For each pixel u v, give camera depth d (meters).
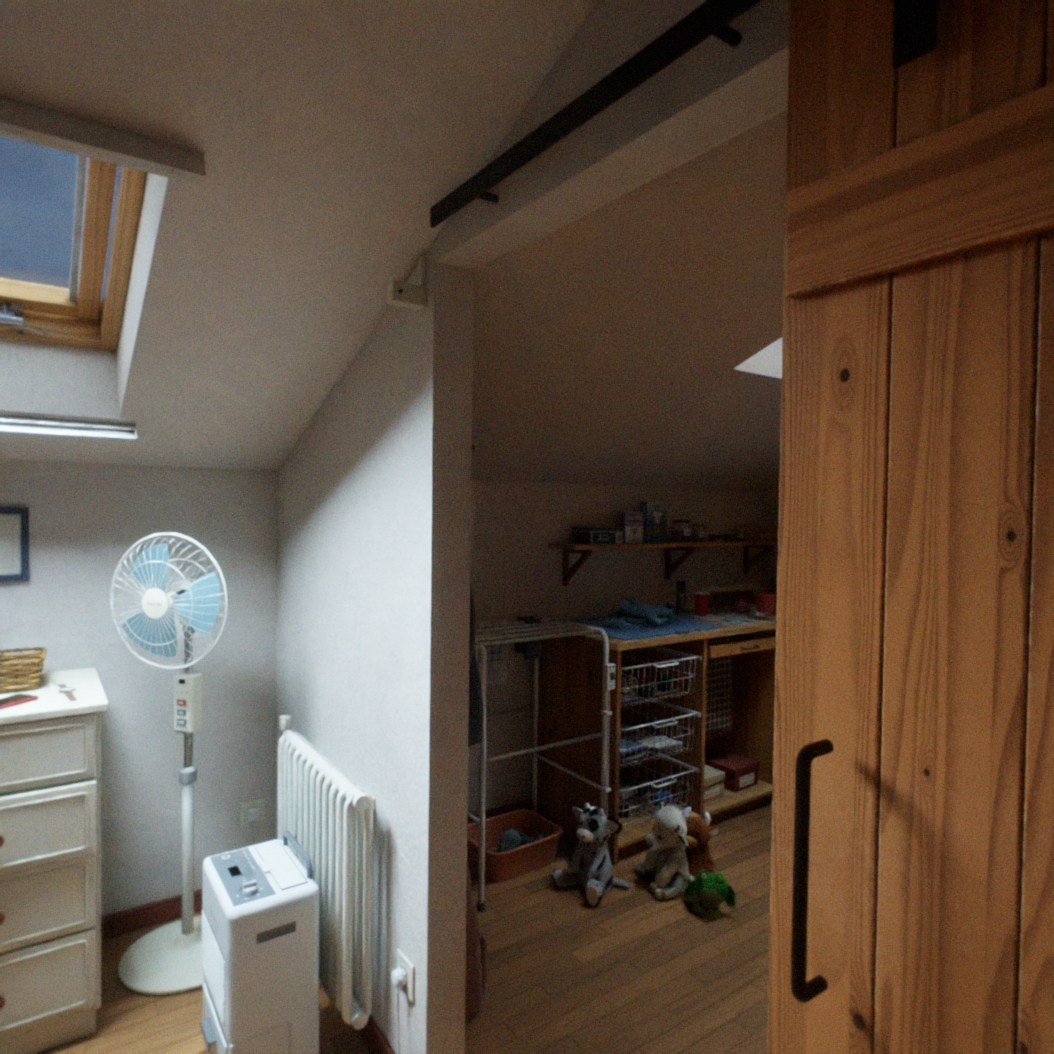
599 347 2.110
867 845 0.681
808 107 0.732
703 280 1.872
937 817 0.628
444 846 1.575
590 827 2.538
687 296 1.933
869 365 0.679
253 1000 1.583
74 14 0.956
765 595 3.564
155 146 1.154
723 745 3.624
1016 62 0.577
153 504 2.293
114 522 2.231
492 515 3.044
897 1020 0.658
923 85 0.637
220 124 1.157
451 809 1.583
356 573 1.895
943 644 0.624
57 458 2.120
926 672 0.636
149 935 2.216
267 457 2.394
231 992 1.559
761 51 0.836
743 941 2.273
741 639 3.530
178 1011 1.924
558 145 1.160
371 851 1.705
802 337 0.738
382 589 1.753
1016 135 0.563
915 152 0.628
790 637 0.751
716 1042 1.838
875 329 0.674
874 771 0.675
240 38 1.029
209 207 1.317
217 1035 1.642
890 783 0.663
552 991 2.025
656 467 3.306
